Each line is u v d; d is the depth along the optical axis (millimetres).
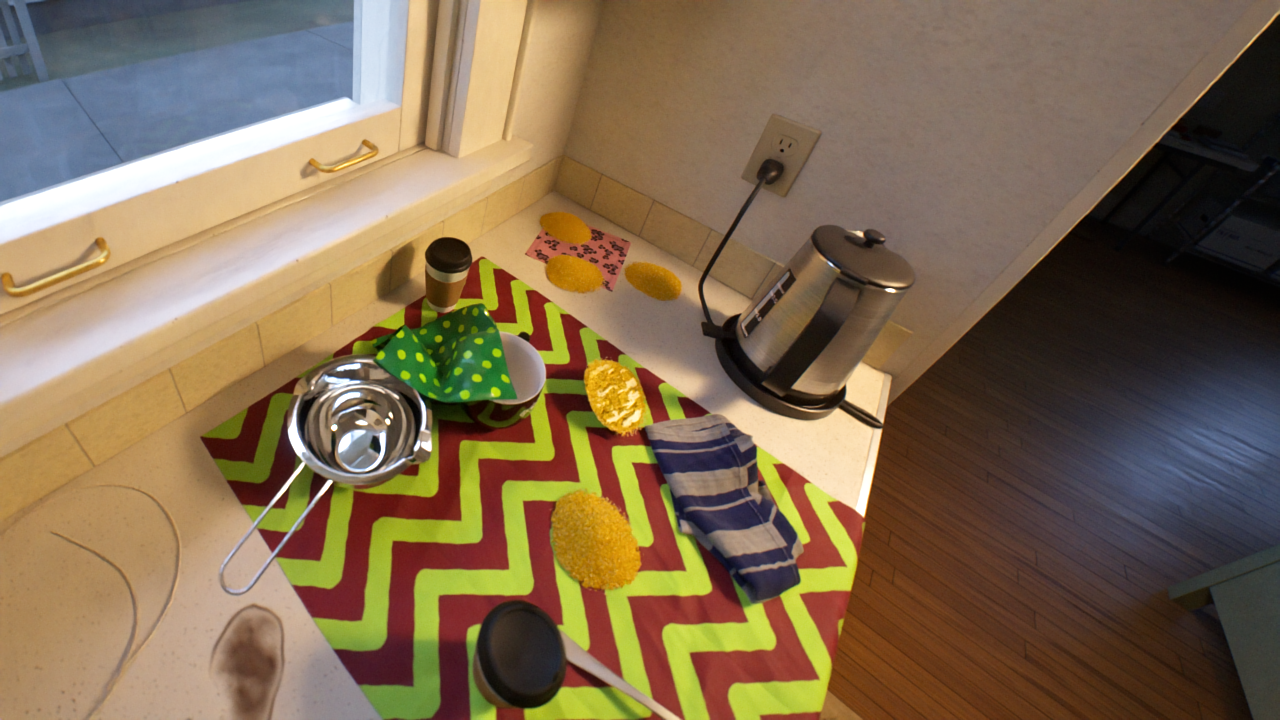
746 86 702
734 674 391
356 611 420
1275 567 981
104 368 392
